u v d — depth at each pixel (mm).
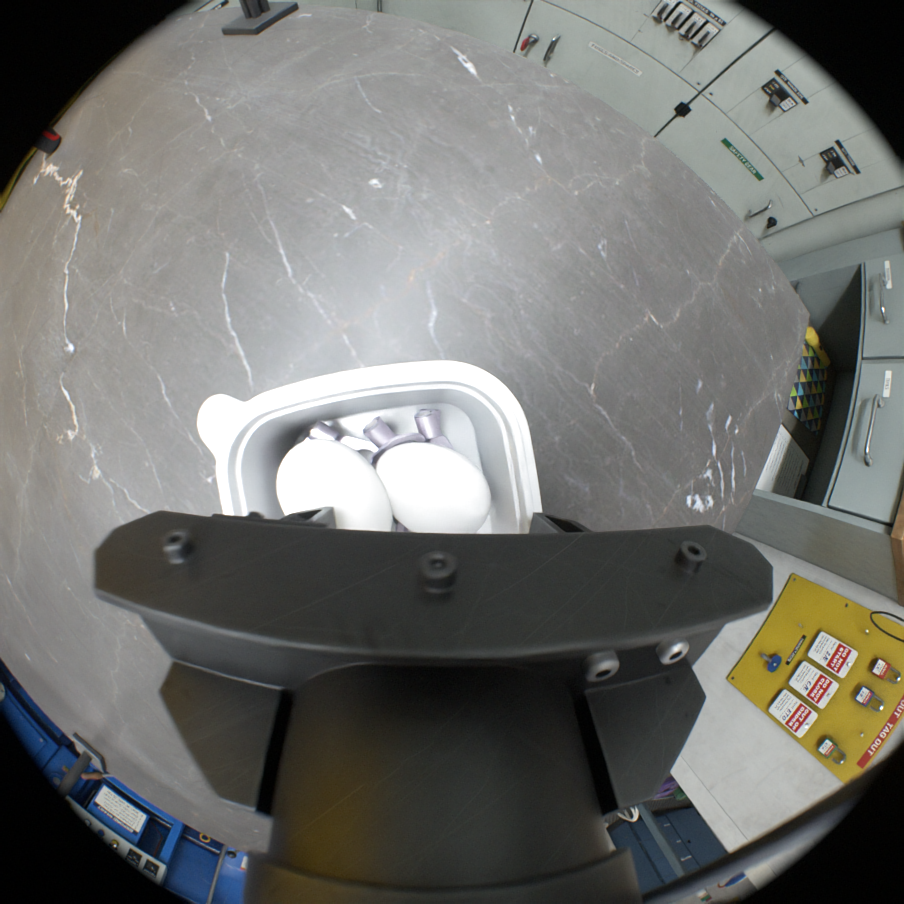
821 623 516
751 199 594
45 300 136
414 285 183
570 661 51
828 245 509
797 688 465
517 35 473
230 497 119
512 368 195
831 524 391
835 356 696
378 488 143
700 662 825
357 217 173
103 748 184
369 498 136
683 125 526
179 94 128
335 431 169
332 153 164
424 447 158
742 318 212
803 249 601
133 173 137
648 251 197
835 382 733
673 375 208
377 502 139
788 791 295
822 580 583
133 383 165
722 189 639
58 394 152
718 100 384
